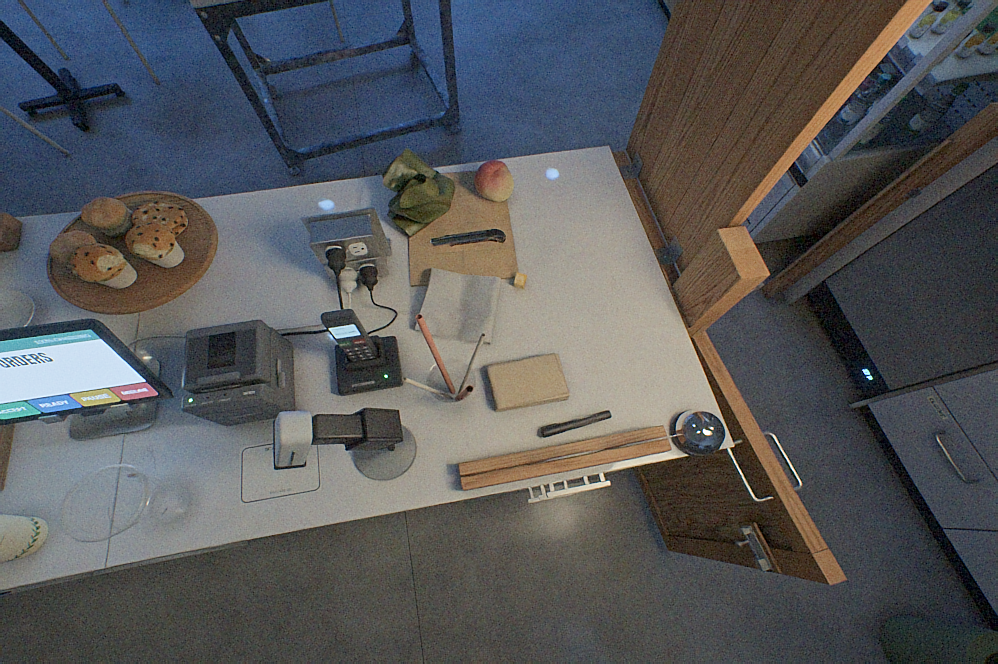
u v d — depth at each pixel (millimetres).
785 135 529
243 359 632
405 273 835
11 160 2124
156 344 771
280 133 2075
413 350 772
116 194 2059
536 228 880
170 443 703
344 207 895
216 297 810
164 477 683
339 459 697
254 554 1466
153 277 759
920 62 1202
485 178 837
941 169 1185
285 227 874
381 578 1442
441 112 2143
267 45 2491
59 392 637
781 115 529
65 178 2090
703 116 675
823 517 1532
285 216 885
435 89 2242
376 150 2191
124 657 1354
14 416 656
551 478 689
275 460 514
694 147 713
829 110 483
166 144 2187
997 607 1333
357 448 538
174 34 2508
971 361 1260
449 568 1456
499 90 2373
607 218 892
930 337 1348
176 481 680
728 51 597
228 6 1459
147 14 2568
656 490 1365
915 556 1489
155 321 789
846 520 1530
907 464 1493
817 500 1554
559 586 1439
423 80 2398
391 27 2571
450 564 1461
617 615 1407
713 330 1816
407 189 776
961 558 1395
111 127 2223
